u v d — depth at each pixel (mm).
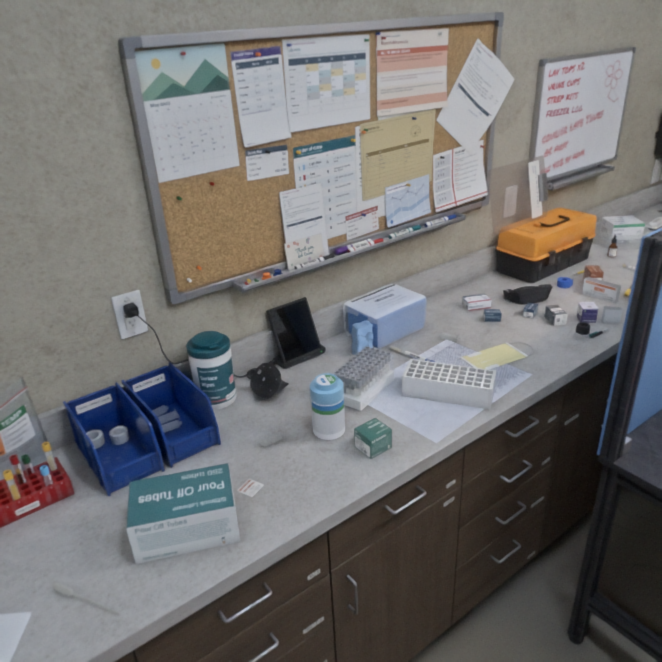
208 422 1472
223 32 1366
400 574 1555
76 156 1295
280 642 1338
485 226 2240
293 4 1475
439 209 2014
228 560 1156
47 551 1196
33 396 1422
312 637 1409
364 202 1819
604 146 2514
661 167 2912
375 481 1330
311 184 1678
